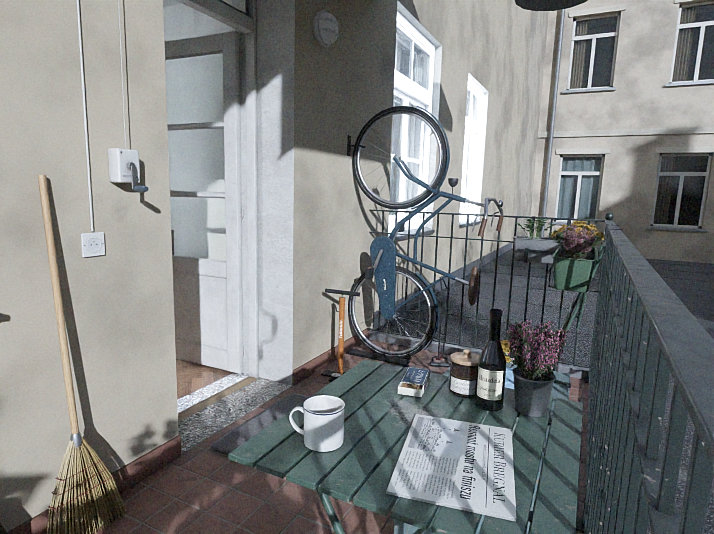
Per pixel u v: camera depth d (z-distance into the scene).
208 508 1.770
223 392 2.762
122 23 1.666
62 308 1.514
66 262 1.571
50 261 1.485
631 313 0.923
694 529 0.352
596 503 1.312
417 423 0.997
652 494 0.485
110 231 1.704
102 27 1.602
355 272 3.544
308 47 2.703
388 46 3.671
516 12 8.286
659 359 0.536
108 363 1.750
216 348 3.080
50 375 1.561
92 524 1.621
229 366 3.041
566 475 0.831
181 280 3.136
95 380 1.709
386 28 3.606
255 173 2.790
